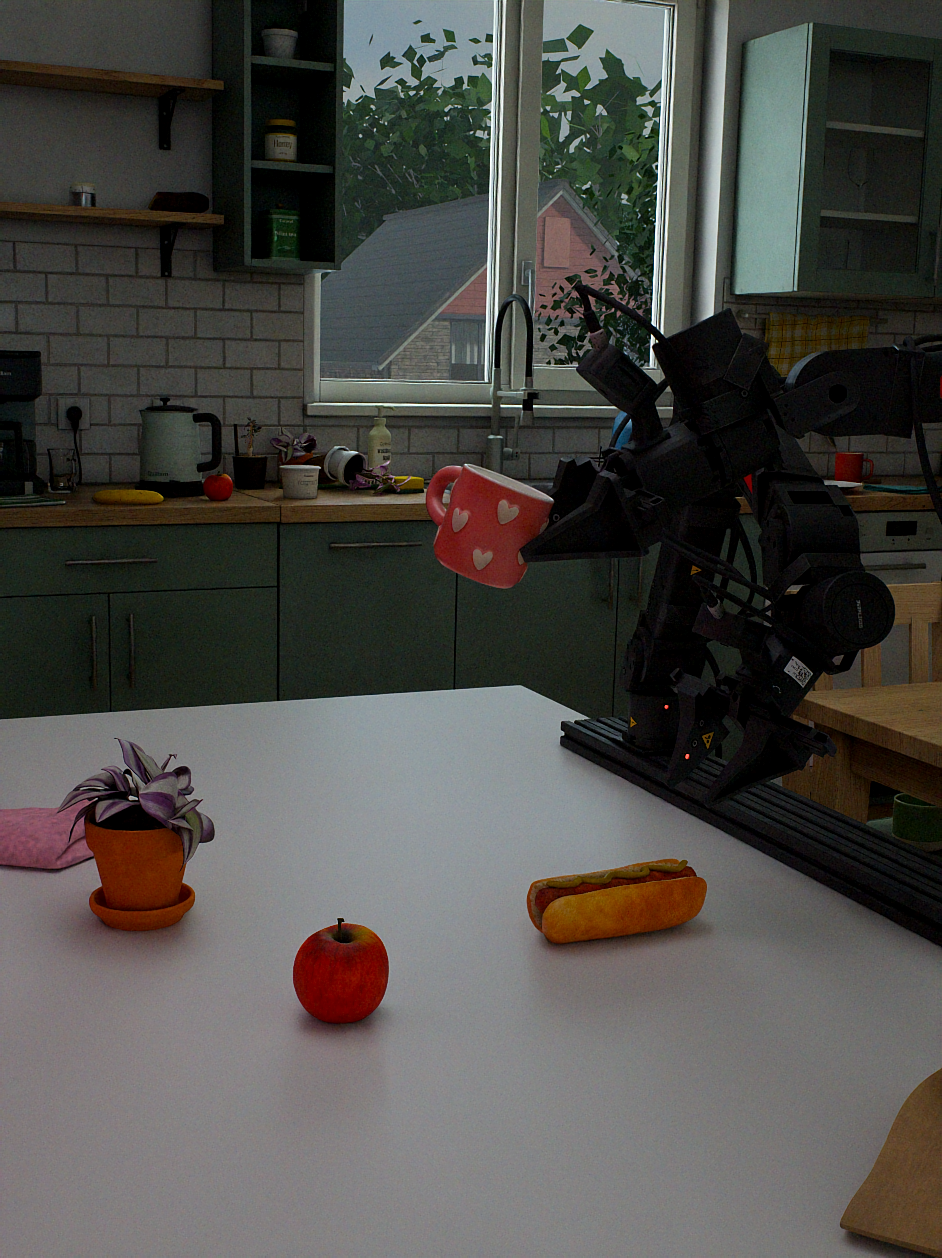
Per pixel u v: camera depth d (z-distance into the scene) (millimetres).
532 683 3885
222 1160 878
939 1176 847
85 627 3410
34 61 3739
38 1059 998
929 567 4334
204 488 3602
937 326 4946
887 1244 810
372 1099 955
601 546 1072
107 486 3915
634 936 1237
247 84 3653
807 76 4227
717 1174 876
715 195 4574
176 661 3506
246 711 1985
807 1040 1053
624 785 1679
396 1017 1074
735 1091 977
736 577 1285
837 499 1304
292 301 4086
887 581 4283
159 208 3804
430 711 2010
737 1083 988
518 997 1113
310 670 3640
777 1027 1073
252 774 1687
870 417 1076
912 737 2136
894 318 4874
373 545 3605
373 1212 828
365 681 3701
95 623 3374
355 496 3802
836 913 1300
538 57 4367
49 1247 789
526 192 4419
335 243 3802
